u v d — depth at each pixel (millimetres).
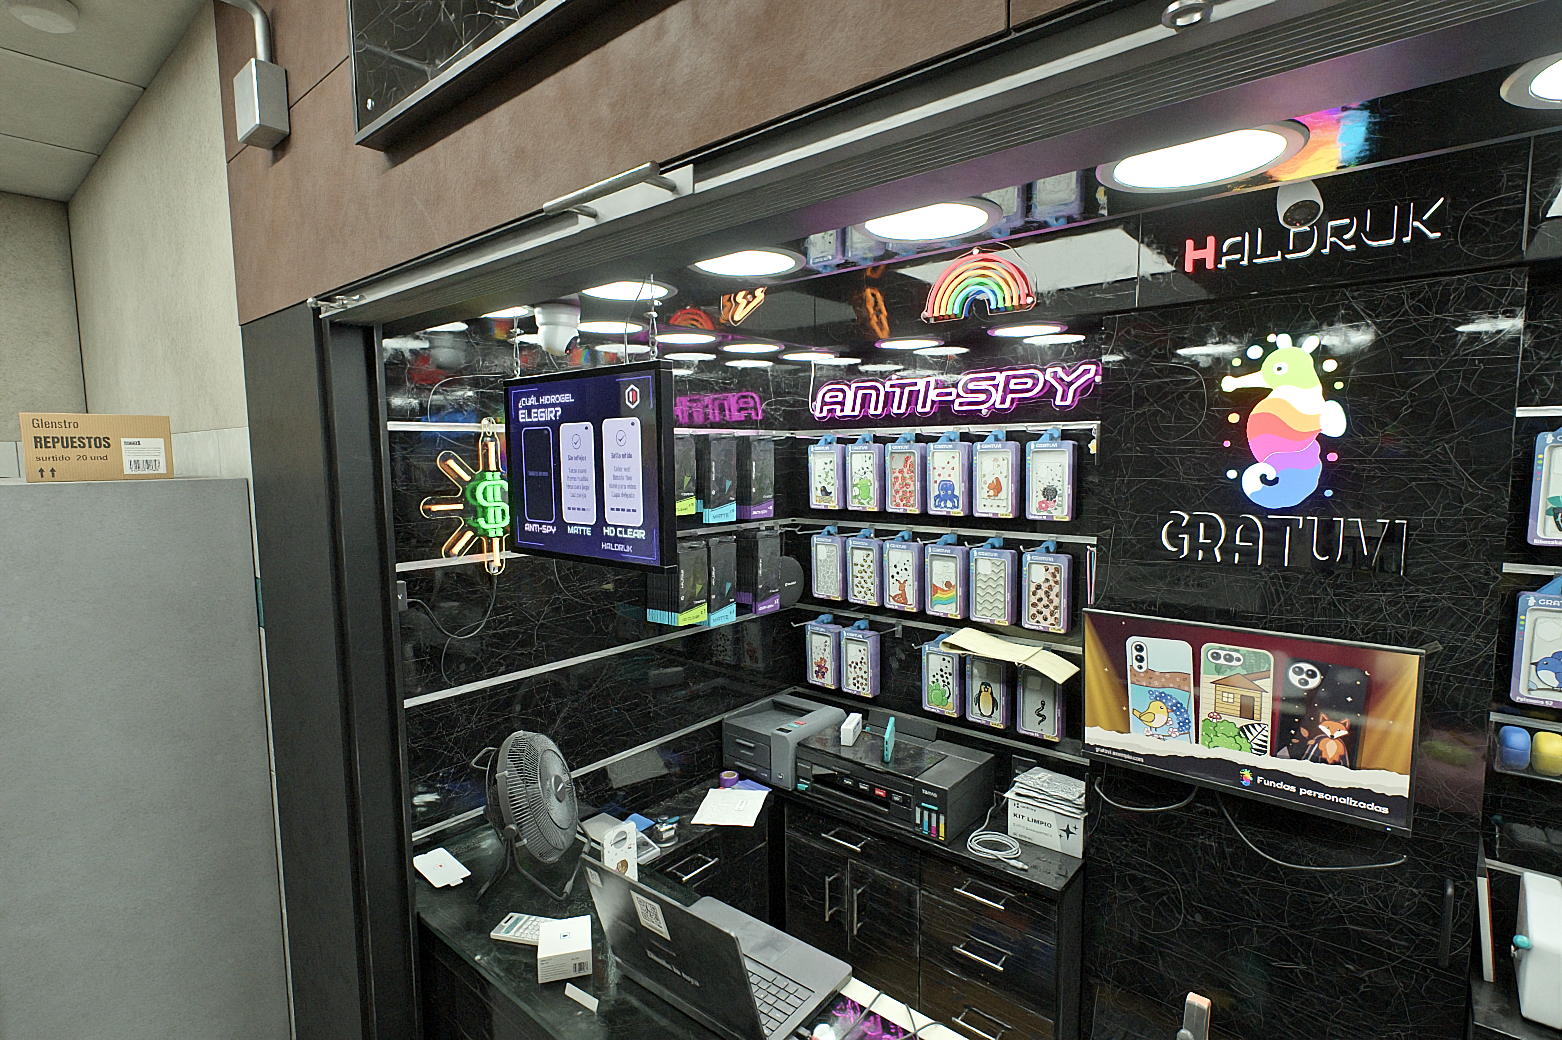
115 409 2296
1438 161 1266
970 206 900
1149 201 903
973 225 983
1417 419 1310
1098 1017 1762
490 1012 1254
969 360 2061
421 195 927
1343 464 1381
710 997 1069
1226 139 716
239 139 1206
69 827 1310
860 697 2392
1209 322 1502
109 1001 1364
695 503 2094
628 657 2009
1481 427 1258
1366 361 1348
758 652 2412
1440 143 738
